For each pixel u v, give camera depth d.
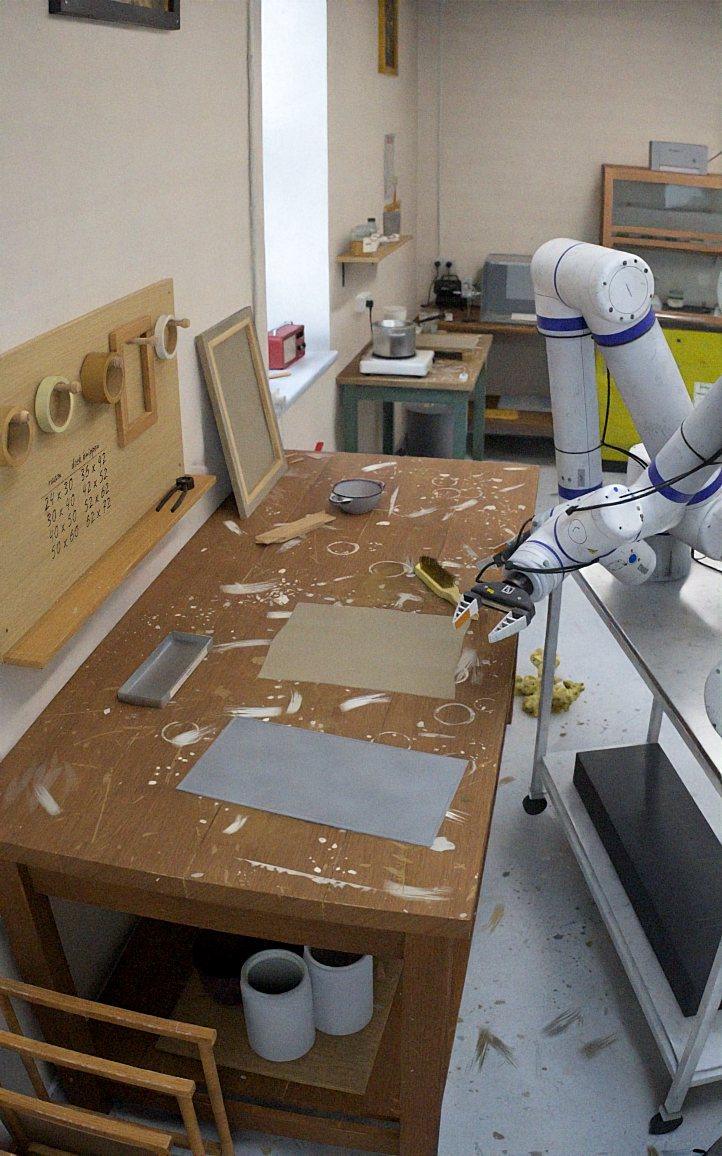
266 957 1.882
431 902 1.376
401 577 2.327
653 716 2.801
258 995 1.778
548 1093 1.983
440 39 5.160
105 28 1.730
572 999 2.238
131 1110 1.924
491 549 2.468
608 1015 2.184
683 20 4.854
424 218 5.660
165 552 2.390
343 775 1.647
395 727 1.779
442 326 5.320
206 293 2.489
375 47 4.143
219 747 1.716
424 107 5.371
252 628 2.107
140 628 2.104
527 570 1.739
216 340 2.532
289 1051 1.848
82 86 1.689
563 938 2.429
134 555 1.994
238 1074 1.844
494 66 5.191
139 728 1.767
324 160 3.533
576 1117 1.917
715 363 5.106
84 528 1.909
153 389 2.134
